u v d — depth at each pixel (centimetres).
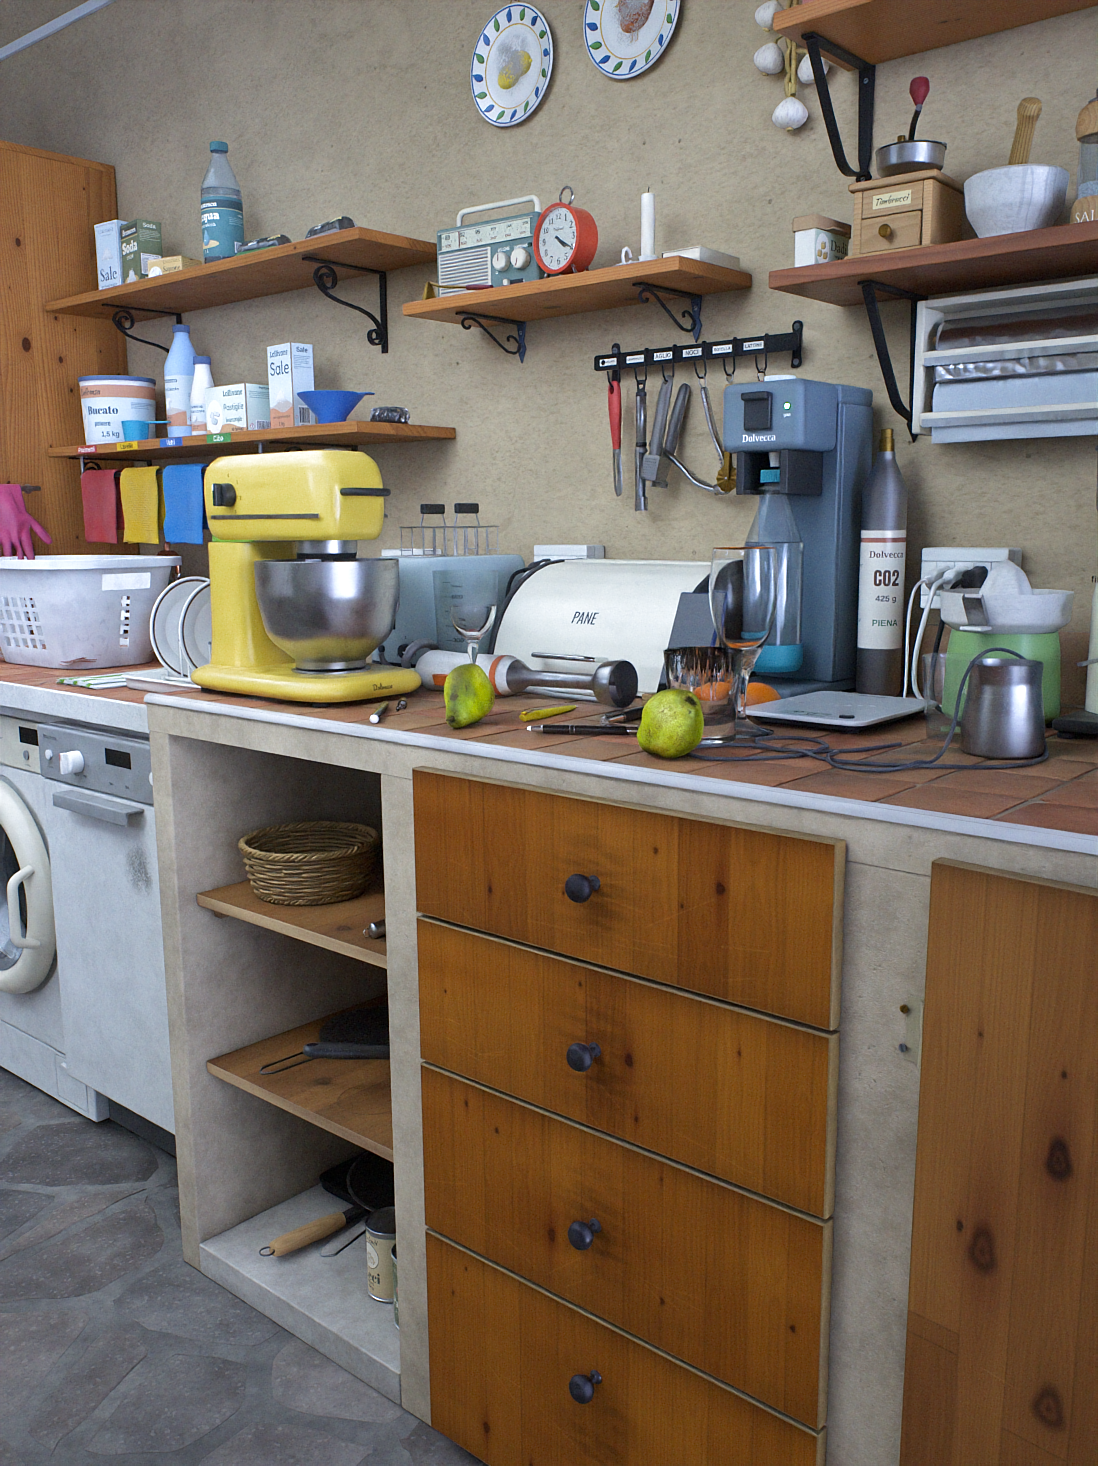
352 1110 176.7
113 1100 225.1
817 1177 115.4
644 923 125.0
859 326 177.4
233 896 187.0
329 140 244.2
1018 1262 102.8
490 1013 141.7
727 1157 122.0
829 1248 116.8
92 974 223.6
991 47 160.6
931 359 162.9
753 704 160.1
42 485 288.0
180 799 185.3
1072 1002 96.8
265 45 252.8
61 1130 243.9
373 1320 176.9
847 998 113.1
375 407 245.7
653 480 195.4
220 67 263.1
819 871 110.9
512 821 135.3
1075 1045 97.1
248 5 254.7
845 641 174.9
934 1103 106.4
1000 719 127.8
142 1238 206.7
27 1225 211.2
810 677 175.3
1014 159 145.8
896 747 136.1
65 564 240.9
